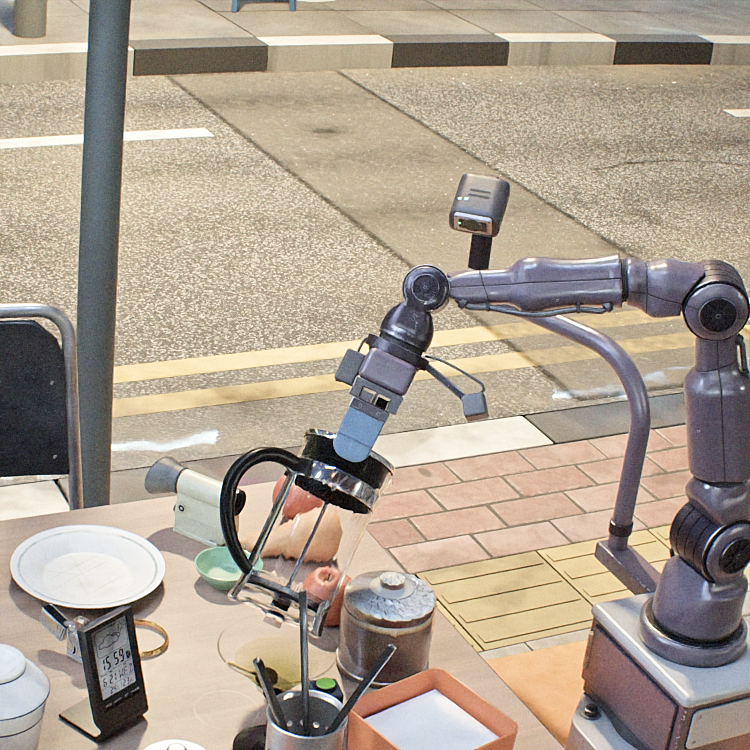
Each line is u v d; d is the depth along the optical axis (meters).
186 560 1.910
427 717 1.593
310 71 6.992
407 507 3.605
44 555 1.867
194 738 1.604
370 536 2.005
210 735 1.612
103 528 1.919
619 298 1.649
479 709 1.602
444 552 3.443
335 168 5.764
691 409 1.715
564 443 3.976
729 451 1.726
